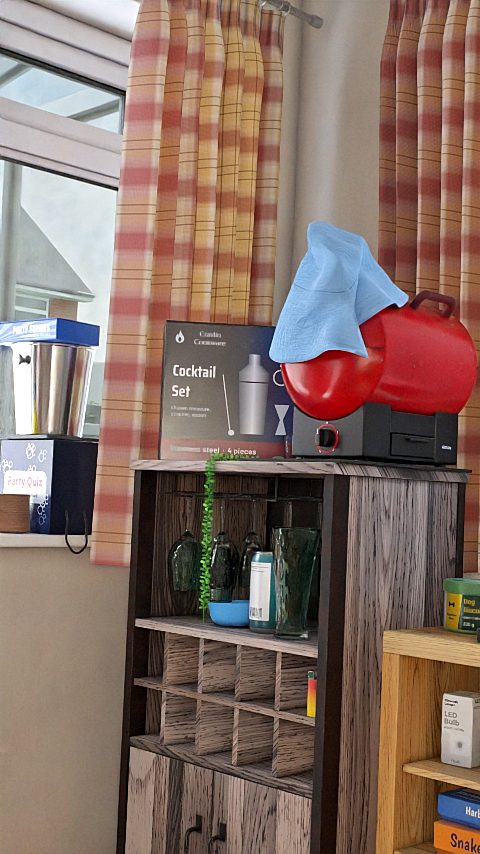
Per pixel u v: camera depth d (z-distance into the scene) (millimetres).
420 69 2476
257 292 2684
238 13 2609
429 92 2471
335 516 1972
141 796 2271
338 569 1976
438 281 2473
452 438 2255
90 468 2428
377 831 1965
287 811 1995
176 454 2317
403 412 2142
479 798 1941
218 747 2203
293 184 2913
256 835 2043
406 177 2519
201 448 2324
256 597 2161
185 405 2325
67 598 2412
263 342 2350
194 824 2158
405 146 2518
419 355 2106
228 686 2223
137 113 2439
